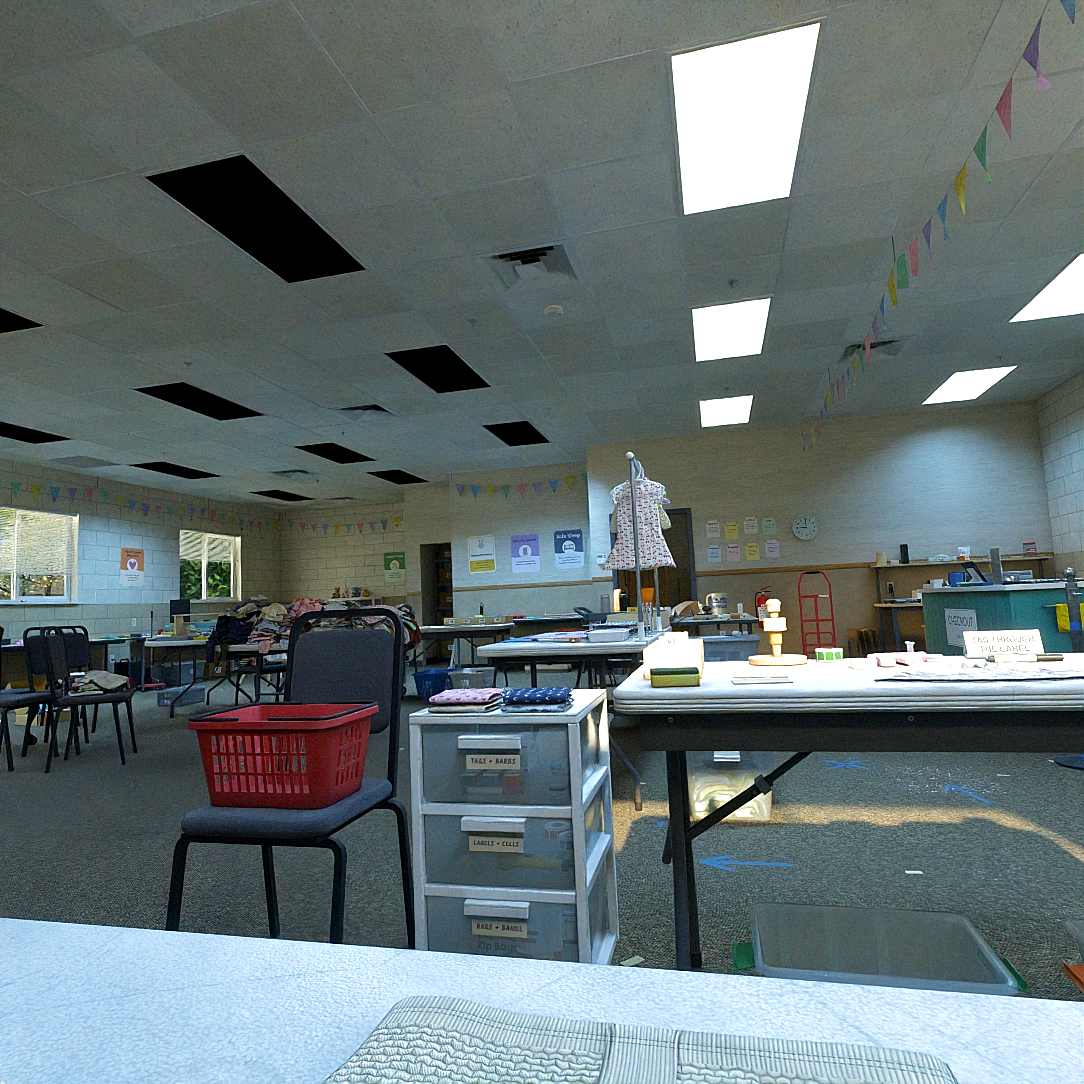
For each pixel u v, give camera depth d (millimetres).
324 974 333
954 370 6773
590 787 1601
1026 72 2875
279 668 6770
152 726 6250
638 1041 255
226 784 1785
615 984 313
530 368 6172
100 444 8067
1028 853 2373
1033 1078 241
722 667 1716
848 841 2566
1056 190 3751
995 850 2413
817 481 8486
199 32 2494
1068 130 3257
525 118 3010
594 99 2917
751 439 8716
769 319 5302
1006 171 3557
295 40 2548
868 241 4204
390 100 2868
